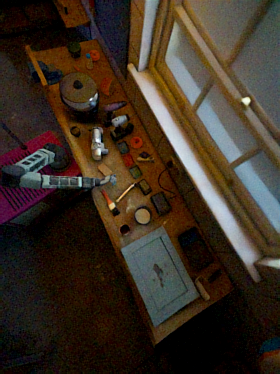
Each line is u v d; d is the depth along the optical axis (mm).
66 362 1913
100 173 1572
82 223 2284
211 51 1014
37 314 1992
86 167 1575
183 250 1458
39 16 2942
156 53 1319
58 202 2043
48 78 1748
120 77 1805
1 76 2761
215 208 1194
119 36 1466
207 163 1259
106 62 1920
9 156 1799
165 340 2038
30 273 2086
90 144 1641
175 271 1370
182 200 1577
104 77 1865
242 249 1136
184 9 1079
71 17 1920
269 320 1219
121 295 2107
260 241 1123
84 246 2211
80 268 2142
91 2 1598
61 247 2185
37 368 1763
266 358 947
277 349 912
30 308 2001
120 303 2085
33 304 2012
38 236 2196
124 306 2081
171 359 1918
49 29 3098
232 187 1174
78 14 1941
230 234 1155
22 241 2167
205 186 1232
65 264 2139
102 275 2143
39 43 3000
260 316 1289
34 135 2556
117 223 1465
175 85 1294
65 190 1912
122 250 1365
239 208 1158
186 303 1313
